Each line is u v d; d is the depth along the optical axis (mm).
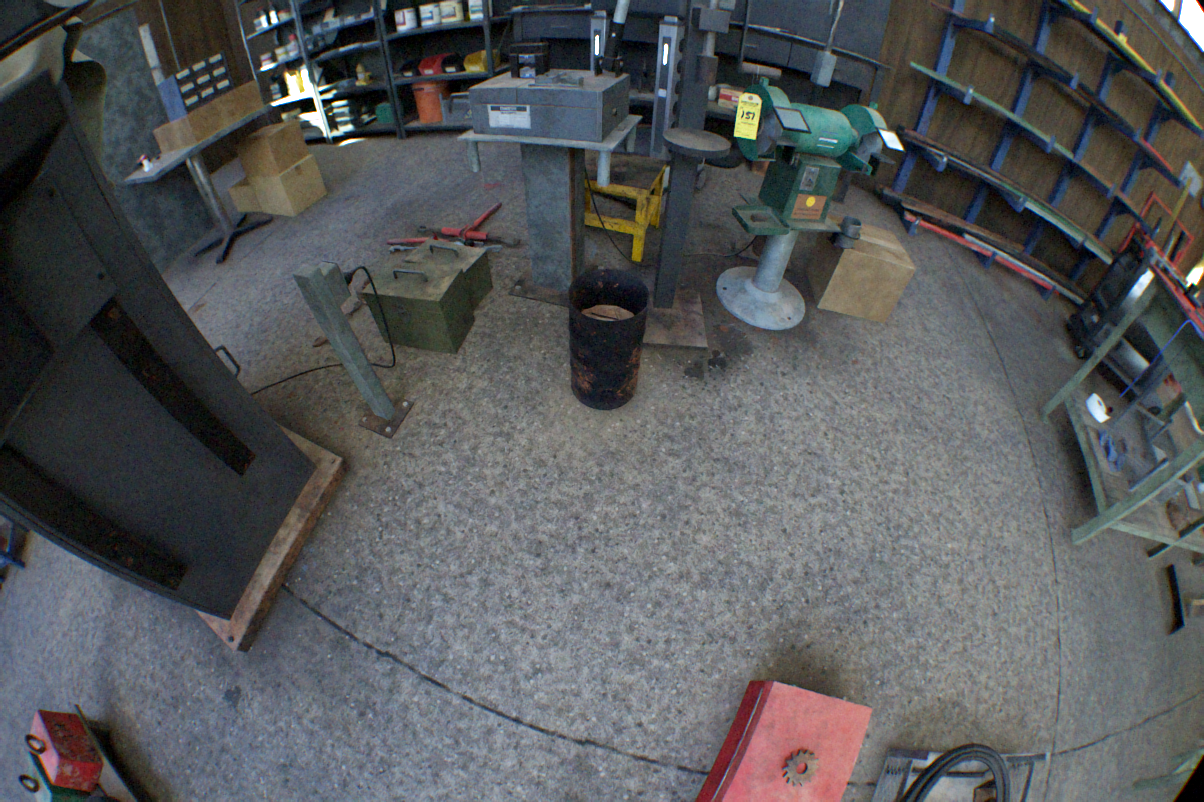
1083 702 422
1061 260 1839
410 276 1258
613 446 1152
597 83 933
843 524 980
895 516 979
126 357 429
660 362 1343
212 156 3155
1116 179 1114
